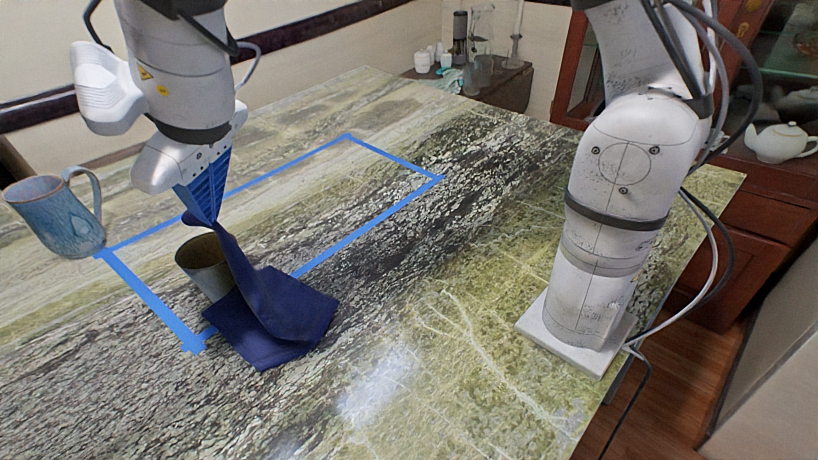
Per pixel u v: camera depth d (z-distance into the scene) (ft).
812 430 3.518
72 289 2.375
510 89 5.812
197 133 1.305
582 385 1.812
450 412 1.746
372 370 1.901
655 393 4.914
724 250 4.802
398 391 1.822
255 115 3.858
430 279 2.288
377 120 3.712
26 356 2.079
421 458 1.626
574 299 1.712
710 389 4.939
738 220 4.537
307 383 1.875
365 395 1.817
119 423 1.809
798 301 3.934
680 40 1.247
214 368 1.961
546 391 1.796
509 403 1.764
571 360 1.859
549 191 2.824
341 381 1.871
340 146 3.407
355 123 3.687
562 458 1.611
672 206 2.641
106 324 2.186
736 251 4.739
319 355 1.974
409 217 2.697
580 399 1.768
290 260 2.454
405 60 6.575
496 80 5.739
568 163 3.055
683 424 4.667
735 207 4.486
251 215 2.785
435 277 2.297
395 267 2.369
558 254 1.715
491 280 2.262
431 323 2.072
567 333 1.857
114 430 1.790
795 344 3.342
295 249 2.522
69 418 1.842
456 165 3.122
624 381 5.022
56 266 2.512
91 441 1.766
